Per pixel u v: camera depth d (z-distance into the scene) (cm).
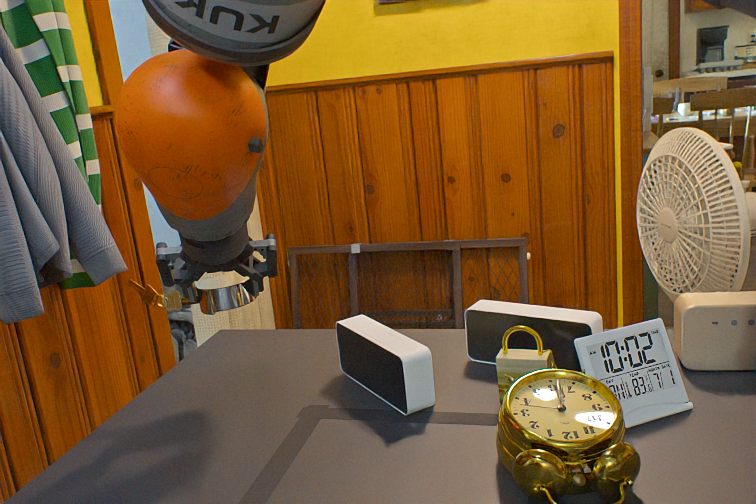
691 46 566.5
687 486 63.8
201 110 57.2
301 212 251.3
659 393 76.3
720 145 186.3
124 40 254.3
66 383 144.3
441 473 69.8
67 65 135.5
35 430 136.0
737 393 79.3
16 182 109.2
